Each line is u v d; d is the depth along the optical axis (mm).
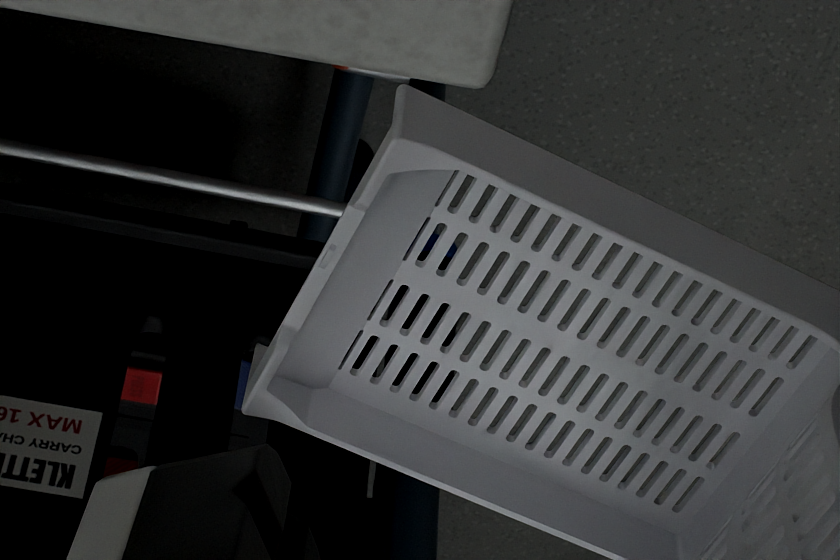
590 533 132
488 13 343
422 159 111
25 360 738
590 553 1951
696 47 1382
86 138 1486
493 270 1595
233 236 886
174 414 737
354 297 123
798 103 1423
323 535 709
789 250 1558
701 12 1354
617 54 1391
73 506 689
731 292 117
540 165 117
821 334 118
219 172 1511
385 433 130
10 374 731
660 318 126
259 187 888
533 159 117
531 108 1439
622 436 132
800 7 1346
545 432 132
